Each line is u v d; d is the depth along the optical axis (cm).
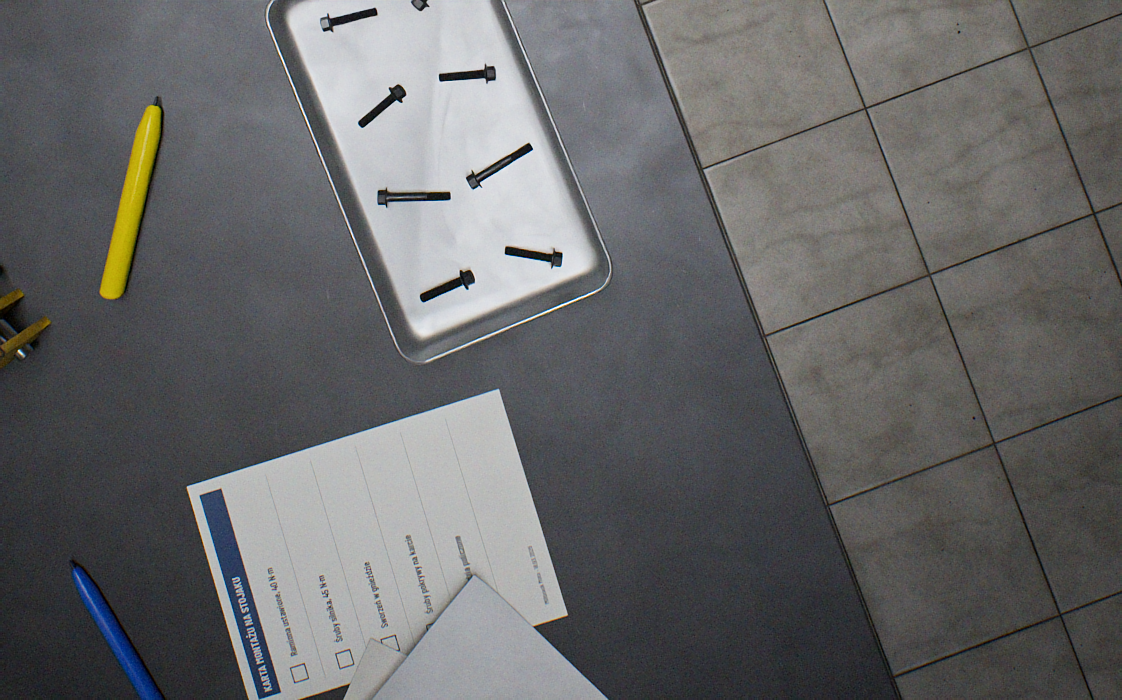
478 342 54.1
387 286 53.0
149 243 54.5
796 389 142.2
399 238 53.4
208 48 54.9
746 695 53.2
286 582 53.7
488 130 53.5
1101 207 142.7
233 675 53.6
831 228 143.0
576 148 54.5
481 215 53.4
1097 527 141.0
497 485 53.8
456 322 53.1
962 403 141.9
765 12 144.4
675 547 53.6
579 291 51.0
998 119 143.4
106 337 54.4
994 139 143.3
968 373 142.1
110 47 55.0
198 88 54.8
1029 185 143.0
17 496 54.1
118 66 54.9
